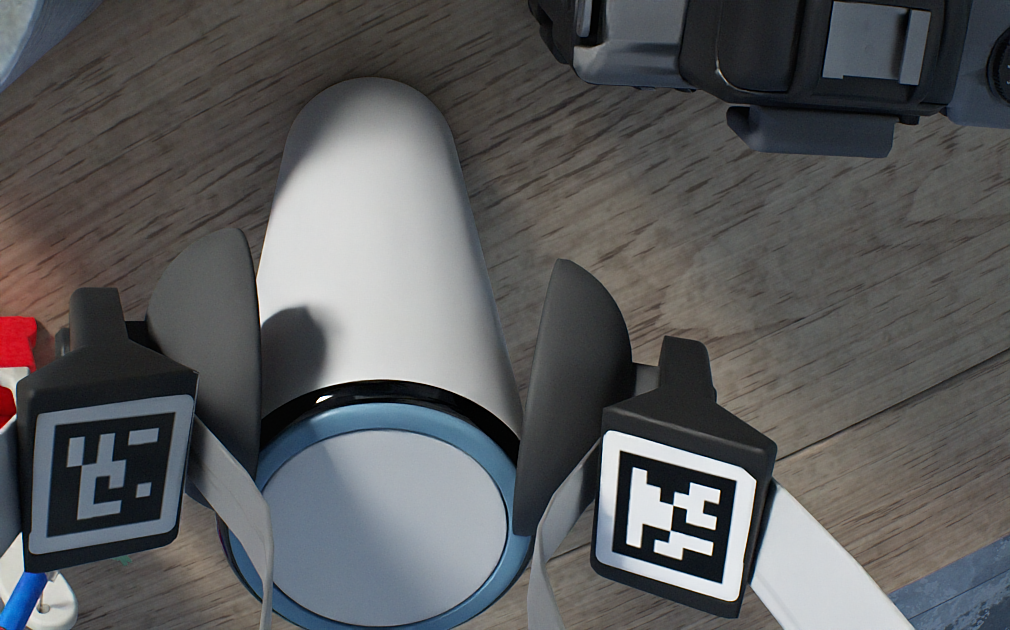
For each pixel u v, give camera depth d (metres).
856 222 0.309
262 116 0.275
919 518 0.371
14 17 0.169
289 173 0.228
